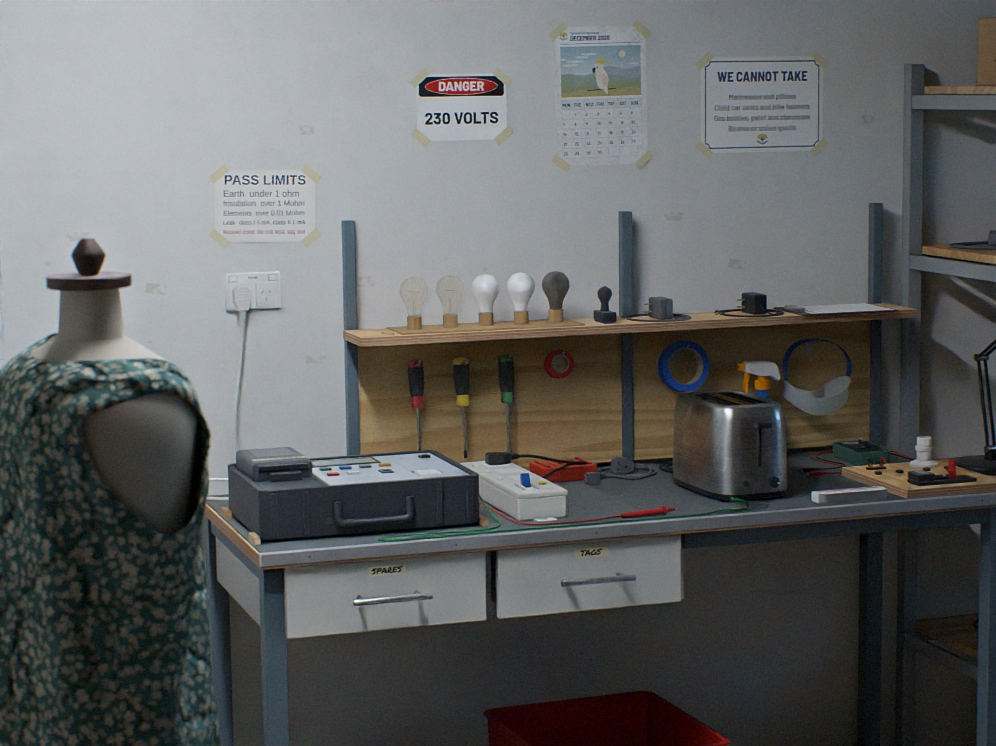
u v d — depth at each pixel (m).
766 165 4.784
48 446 2.528
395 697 4.659
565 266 4.660
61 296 2.627
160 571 2.528
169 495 2.557
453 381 4.575
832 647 4.992
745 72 4.737
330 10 4.423
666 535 4.156
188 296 4.403
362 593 3.969
